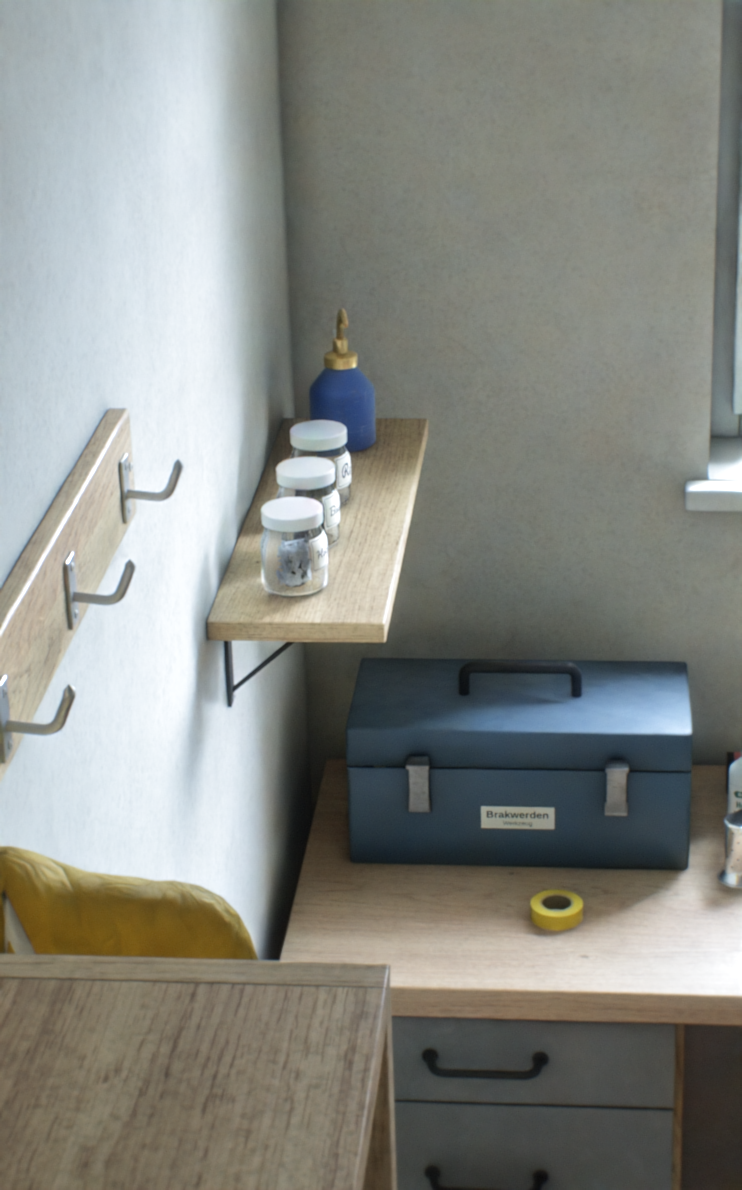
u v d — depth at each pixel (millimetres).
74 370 1744
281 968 948
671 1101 2713
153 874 2076
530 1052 2706
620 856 2883
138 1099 868
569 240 2894
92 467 1735
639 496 3016
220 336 2418
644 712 2868
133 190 1959
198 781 2308
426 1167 2783
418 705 2906
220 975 944
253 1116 856
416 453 2769
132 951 1279
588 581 3070
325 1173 824
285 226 2912
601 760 2834
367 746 2858
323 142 2876
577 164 2856
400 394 2994
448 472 3029
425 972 2690
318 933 2776
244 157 2570
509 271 2917
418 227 2906
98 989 938
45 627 1582
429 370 2977
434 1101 2750
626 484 3012
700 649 3092
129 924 1280
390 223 2907
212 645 2385
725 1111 3372
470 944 2743
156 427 2071
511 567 3072
